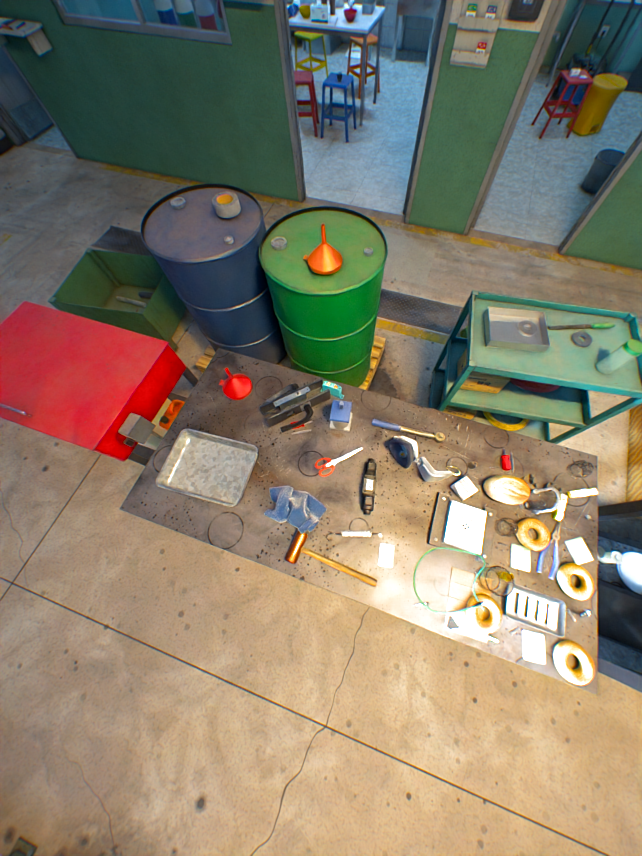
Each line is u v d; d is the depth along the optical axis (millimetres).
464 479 1006
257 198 3100
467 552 943
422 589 909
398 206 3018
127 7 2233
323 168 3304
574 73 3108
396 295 2533
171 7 2158
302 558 948
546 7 1646
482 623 842
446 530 938
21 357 1301
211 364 1249
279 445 1101
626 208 2282
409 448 951
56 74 2744
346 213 1395
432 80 2019
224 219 1388
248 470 1013
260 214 1400
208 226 1369
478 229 2861
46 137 3643
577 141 3458
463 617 876
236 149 2812
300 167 2814
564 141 3462
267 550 958
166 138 2931
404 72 4232
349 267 1251
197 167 3089
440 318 2426
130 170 3335
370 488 989
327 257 1179
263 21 2035
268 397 1171
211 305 1495
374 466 993
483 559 901
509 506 1004
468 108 2085
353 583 918
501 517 990
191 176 3198
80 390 1230
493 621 845
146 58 2423
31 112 3531
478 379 1501
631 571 1549
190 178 3222
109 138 3119
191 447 1100
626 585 1533
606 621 1469
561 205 2991
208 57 2293
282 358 2096
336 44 4557
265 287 1568
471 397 1586
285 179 2909
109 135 3091
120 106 2808
